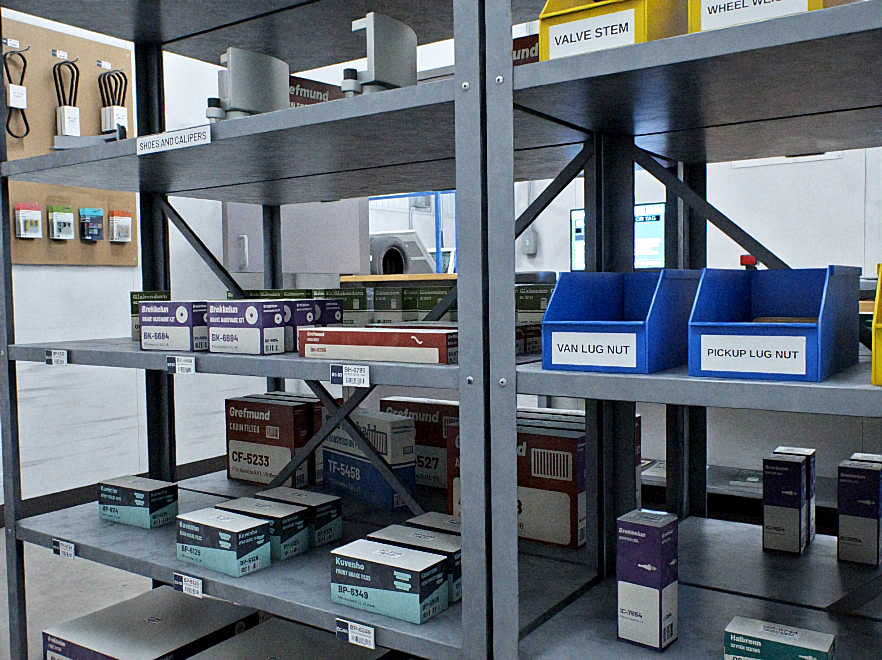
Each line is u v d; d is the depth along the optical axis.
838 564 1.435
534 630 1.180
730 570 1.413
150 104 2.053
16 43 3.537
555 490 1.549
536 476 1.571
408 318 1.891
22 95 3.518
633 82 1.005
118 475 3.996
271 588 1.362
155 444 2.088
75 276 3.796
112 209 3.927
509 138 1.041
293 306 1.413
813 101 1.127
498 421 1.070
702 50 0.904
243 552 1.424
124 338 1.952
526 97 1.076
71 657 1.722
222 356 1.368
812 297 1.126
